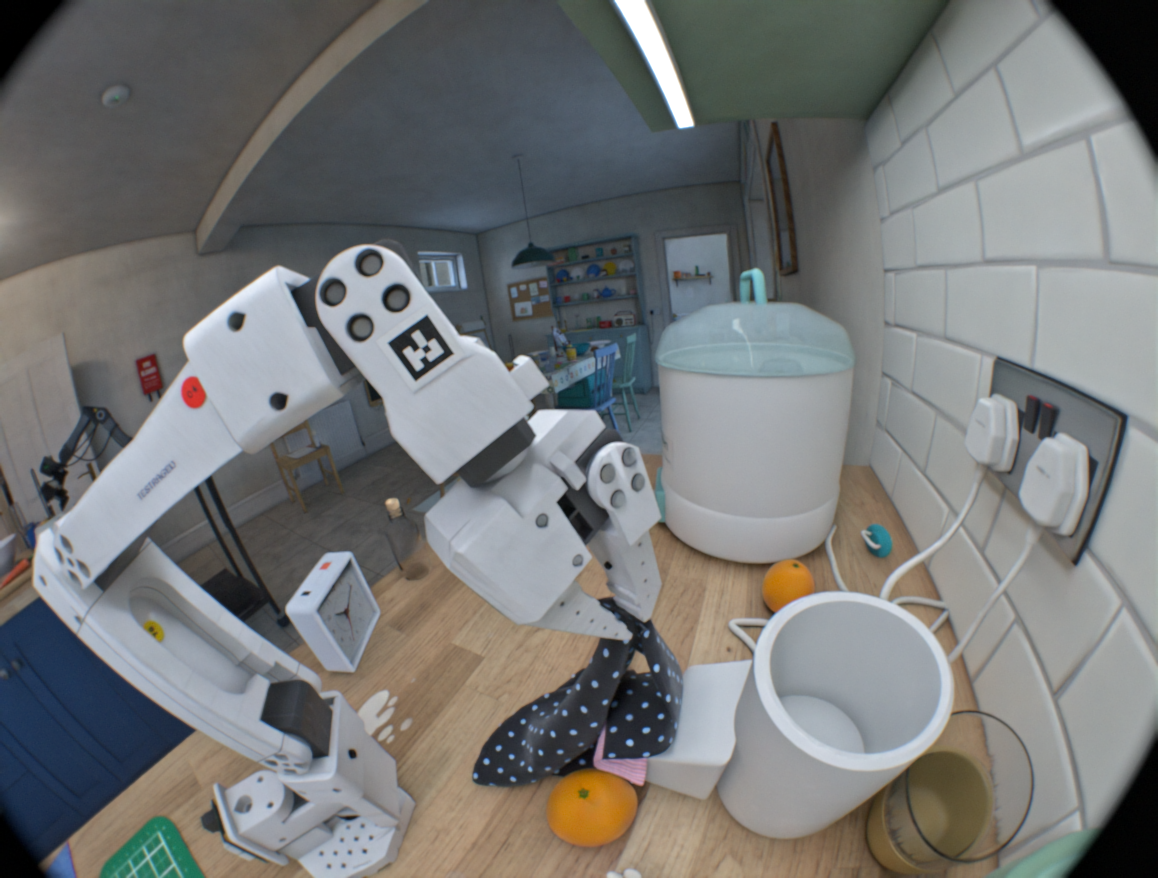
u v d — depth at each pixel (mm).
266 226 2499
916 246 264
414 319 72
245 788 108
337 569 298
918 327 297
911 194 240
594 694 163
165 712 634
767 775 107
